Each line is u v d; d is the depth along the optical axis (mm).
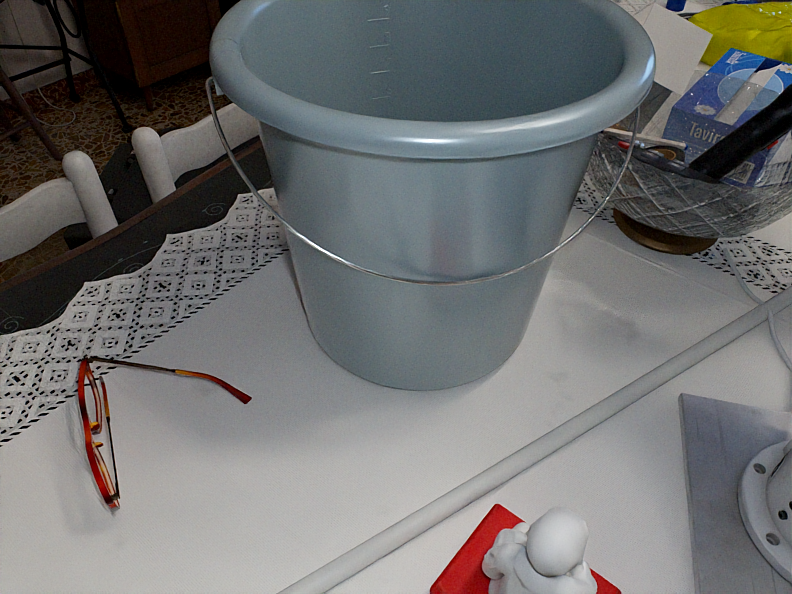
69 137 2360
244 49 412
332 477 467
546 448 469
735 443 479
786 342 567
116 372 537
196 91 2635
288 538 433
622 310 596
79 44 2534
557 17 474
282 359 549
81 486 460
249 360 548
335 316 476
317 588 396
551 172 369
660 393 525
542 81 507
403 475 469
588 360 551
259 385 529
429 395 522
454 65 545
